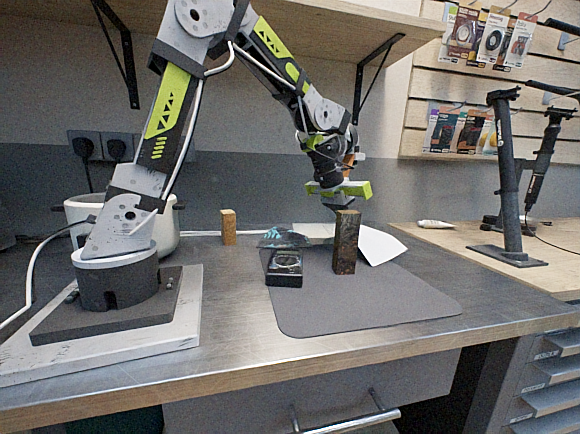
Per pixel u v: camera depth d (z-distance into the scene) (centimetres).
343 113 46.0
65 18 56.2
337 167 48.0
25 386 22.7
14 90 59.3
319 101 41.9
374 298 39.1
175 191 74.3
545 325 36.6
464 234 83.0
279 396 31.7
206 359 26.4
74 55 60.2
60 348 25.1
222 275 45.6
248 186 79.1
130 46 62.0
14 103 60.0
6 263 47.6
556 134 73.9
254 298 38.3
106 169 68.4
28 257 50.6
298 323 32.4
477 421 49.0
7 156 62.4
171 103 28.9
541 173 77.2
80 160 66.4
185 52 28.7
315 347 28.6
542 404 54.1
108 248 28.3
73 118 63.5
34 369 22.9
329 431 29.5
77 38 59.4
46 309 31.3
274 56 35.2
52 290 38.7
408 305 37.4
